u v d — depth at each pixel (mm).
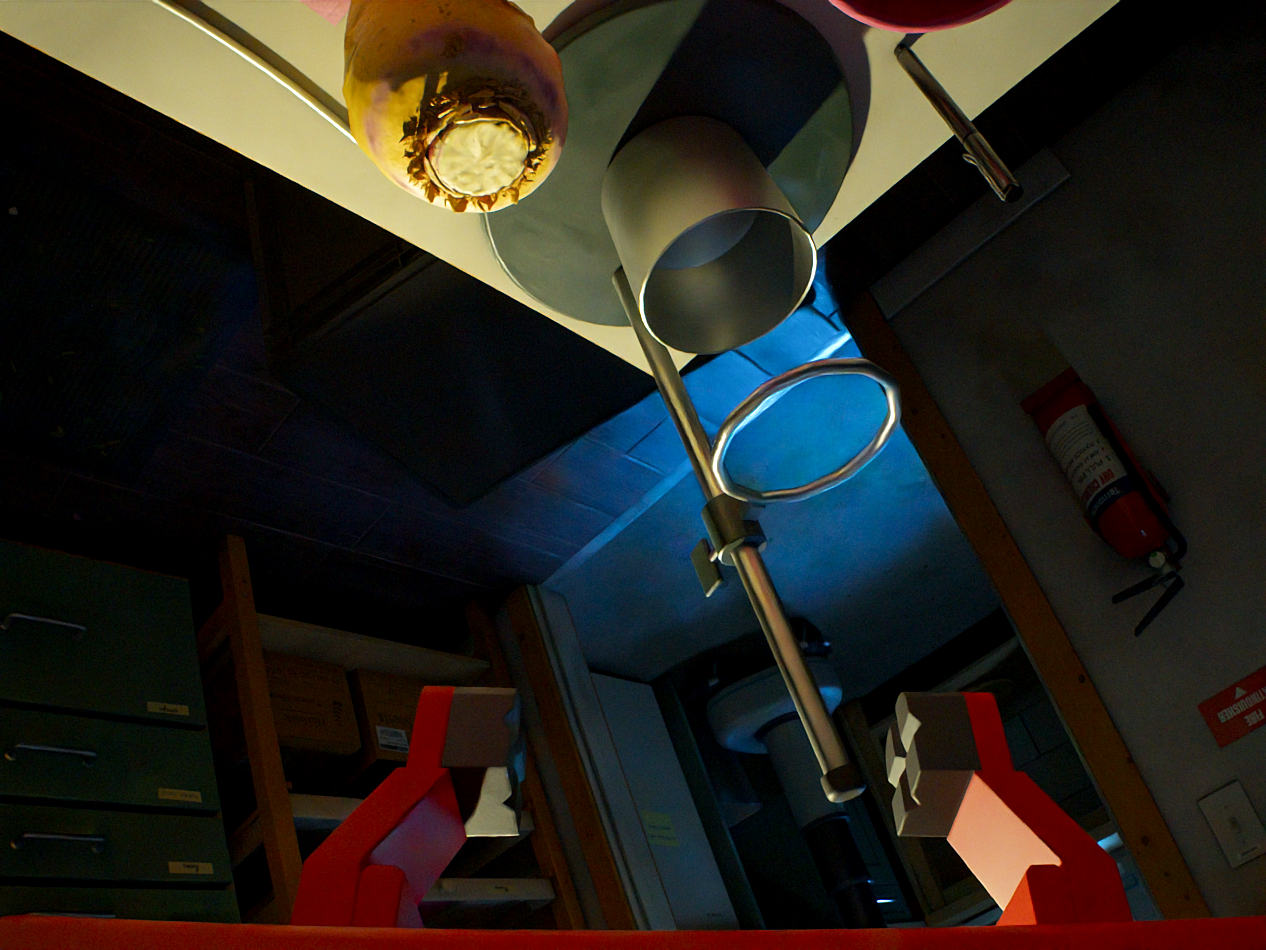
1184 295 1587
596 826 2207
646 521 2399
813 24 508
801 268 548
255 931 116
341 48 434
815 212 617
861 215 1773
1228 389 1533
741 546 527
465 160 361
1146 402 1612
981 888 3433
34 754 1412
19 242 1230
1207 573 1530
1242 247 1534
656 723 3009
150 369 1506
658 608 2775
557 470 2122
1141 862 1532
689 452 555
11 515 1625
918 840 3651
